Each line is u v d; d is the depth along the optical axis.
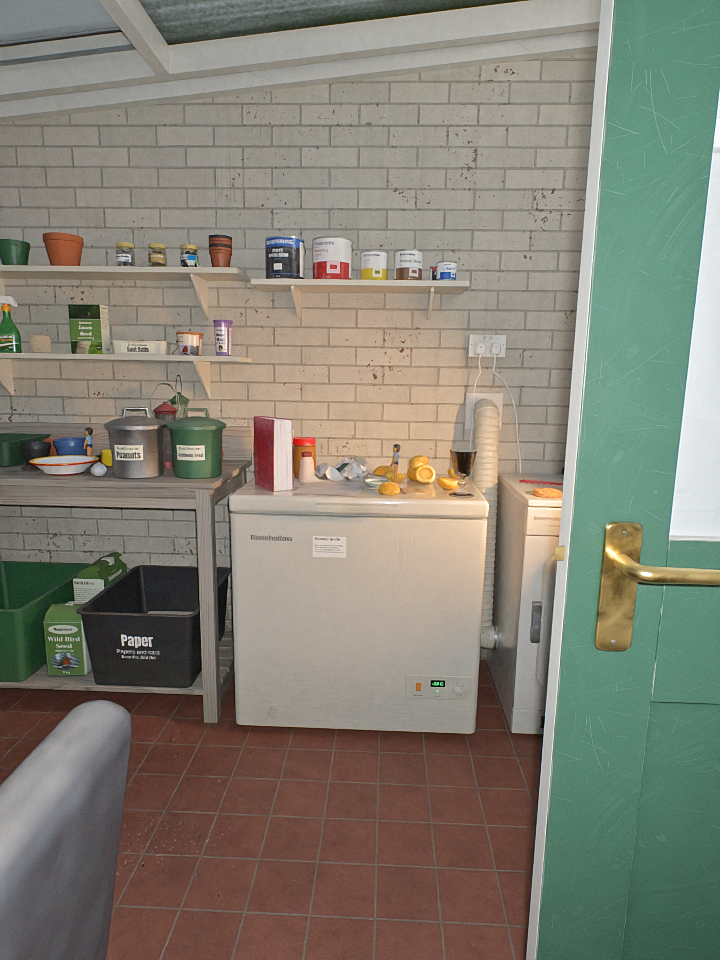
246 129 2.250
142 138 2.271
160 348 2.277
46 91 2.083
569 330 2.334
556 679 0.706
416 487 2.066
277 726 2.031
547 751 0.736
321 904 1.387
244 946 1.283
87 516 2.555
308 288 2.234
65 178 2.308
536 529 1.899
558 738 0.709
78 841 0.478
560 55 2.156
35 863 0.410
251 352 2.400
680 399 0.632
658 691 0.693
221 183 2.288
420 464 2.160
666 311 0.616
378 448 2.450
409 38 1.993
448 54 2.136
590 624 0.681
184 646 2.048
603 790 0.719
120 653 2.066
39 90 2.072
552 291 2.311
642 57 0.575
